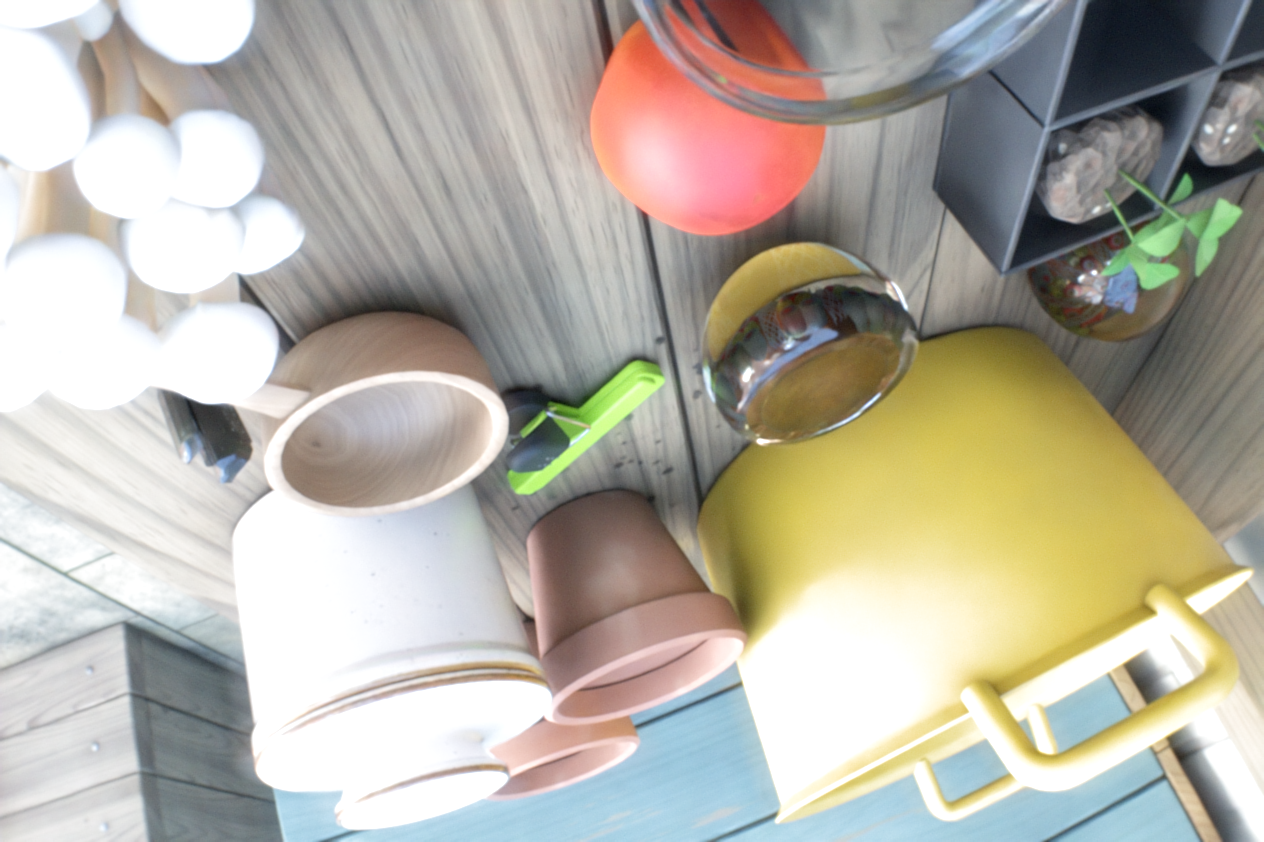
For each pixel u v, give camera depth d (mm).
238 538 309
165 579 330
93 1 88
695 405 367
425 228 237
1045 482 338
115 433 253
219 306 142
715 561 434
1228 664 260
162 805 1848
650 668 423
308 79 187
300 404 226
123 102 115
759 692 395
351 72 189
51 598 1836
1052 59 205
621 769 782
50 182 121
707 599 363
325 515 294
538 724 447
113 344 126
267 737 265
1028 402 366
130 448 262
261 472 297
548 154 230
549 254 262
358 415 284
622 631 344
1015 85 226
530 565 401
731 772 767
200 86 127
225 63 176
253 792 2289
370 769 273
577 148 232
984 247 281
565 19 198
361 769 275
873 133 268
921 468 353
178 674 2175
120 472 269
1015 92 227
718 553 428
